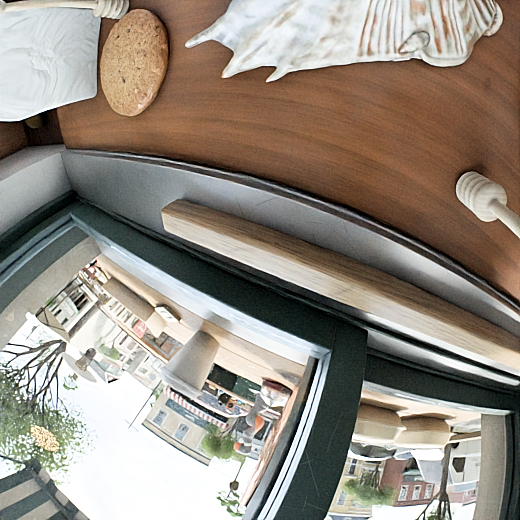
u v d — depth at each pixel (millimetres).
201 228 127
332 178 103
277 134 99
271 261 119
